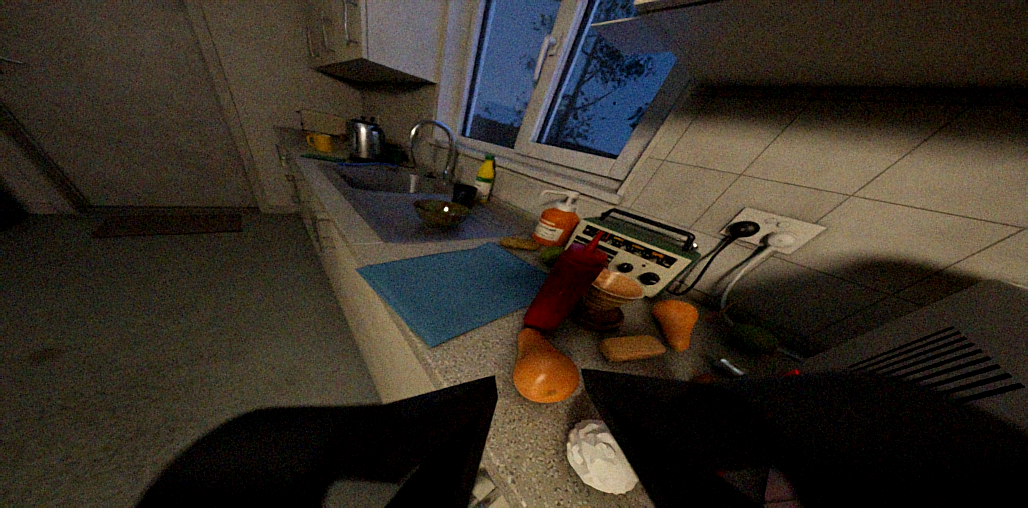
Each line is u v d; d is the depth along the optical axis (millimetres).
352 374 1029
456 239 609
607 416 72
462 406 64
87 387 809
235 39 1491
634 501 204
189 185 1915
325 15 1200
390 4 912
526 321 370
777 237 436
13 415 715
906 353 248
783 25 273
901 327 289
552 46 768
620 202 653
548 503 191
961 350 209
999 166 305
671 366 359
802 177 421
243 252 1614
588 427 221
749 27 288
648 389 52
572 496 198
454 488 53
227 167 1959
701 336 446
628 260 528
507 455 215
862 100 364
